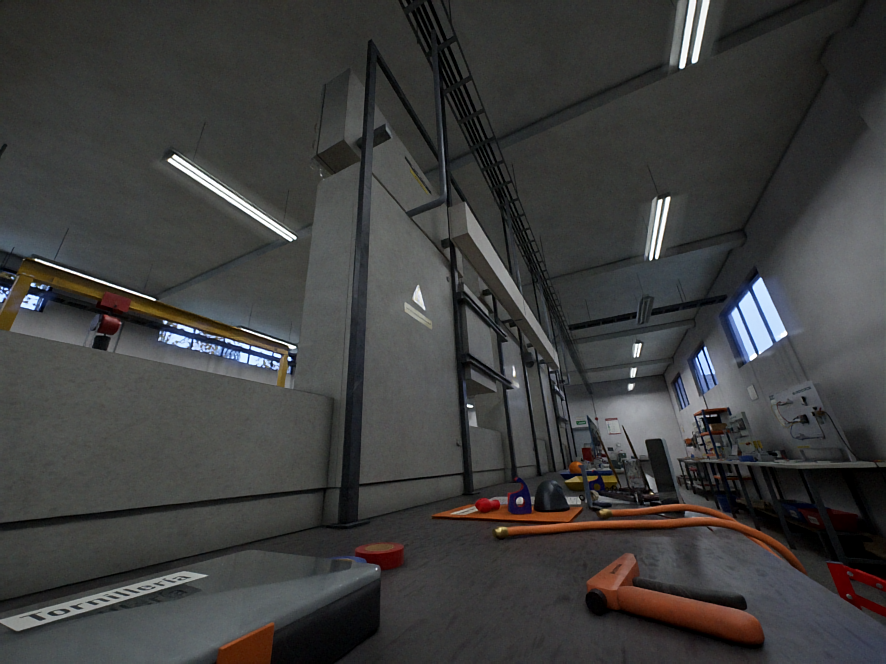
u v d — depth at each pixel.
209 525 0.567
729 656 0.223
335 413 0.863
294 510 0.716
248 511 0.630
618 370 11.313
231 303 6.107
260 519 0.647
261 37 2.356
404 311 1.236
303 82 2.641
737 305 5.501
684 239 4.750
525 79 2.677
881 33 2.119
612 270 5.215
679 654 0.228
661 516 0.735
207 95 2.708
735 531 0.572
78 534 0.432
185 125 2.937
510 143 3.084
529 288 5.773
